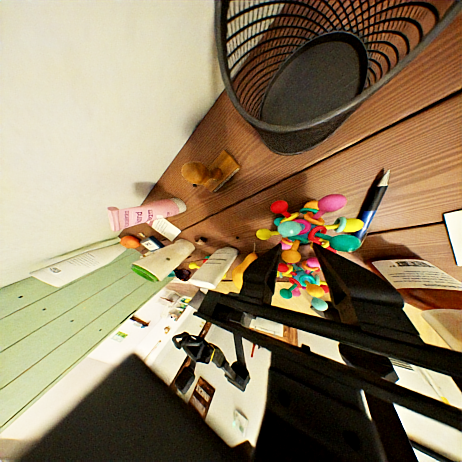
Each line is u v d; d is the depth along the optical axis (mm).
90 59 65
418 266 138
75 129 92
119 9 56
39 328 440
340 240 92
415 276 130
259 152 140
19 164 96
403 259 152
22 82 62
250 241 246
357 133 105
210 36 79
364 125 101
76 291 529
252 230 224
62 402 1793
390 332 52
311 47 85
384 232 149
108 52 66
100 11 55
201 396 1311
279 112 111
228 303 88
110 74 74
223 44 50
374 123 99
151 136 130
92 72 70
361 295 62
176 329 1633
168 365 1435
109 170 147
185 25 70
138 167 168
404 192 119
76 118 86
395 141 101
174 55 80
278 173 147
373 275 69
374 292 60
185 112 123
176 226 309
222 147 150
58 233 239
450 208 115
